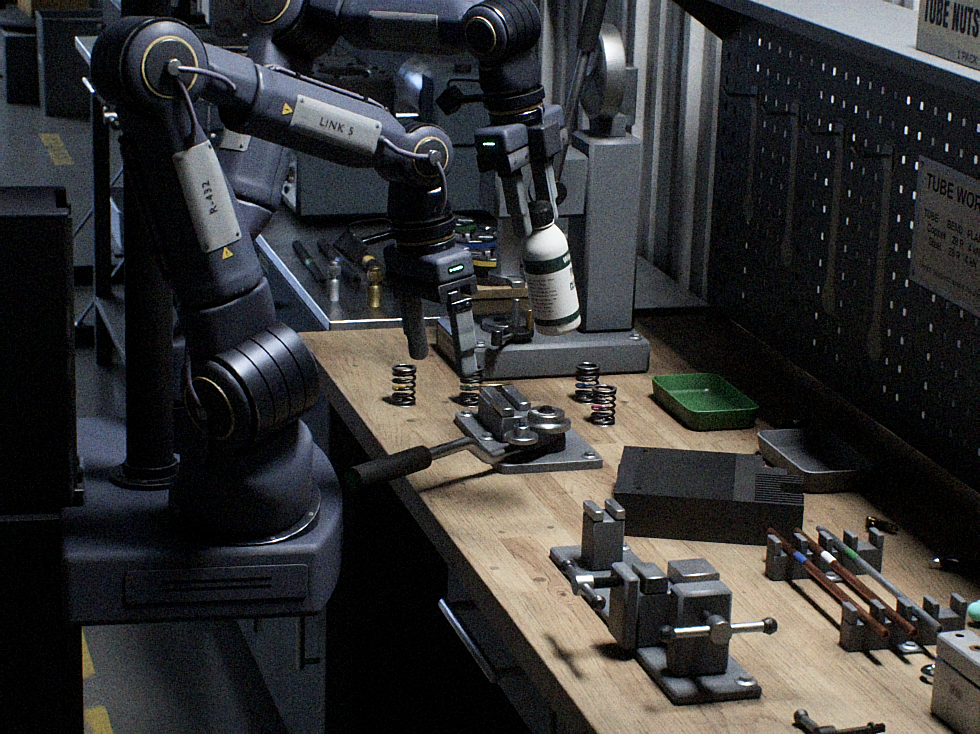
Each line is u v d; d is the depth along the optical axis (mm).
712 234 3625
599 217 3304
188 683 4449
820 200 3227
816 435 3022
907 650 2391
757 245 3453
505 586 2538
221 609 2405
